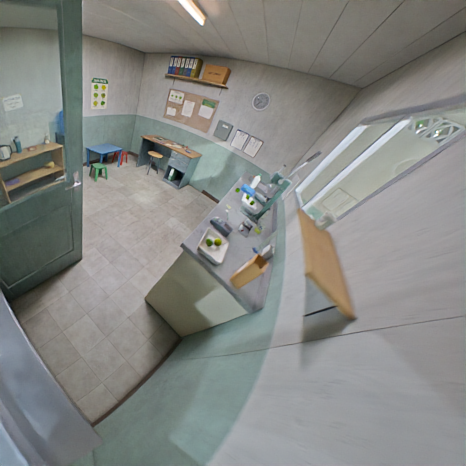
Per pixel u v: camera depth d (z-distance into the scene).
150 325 1.483
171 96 2.006
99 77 1.829
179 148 2.378
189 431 0.383
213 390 0.477
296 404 0.167
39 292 1.700
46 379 0.478
